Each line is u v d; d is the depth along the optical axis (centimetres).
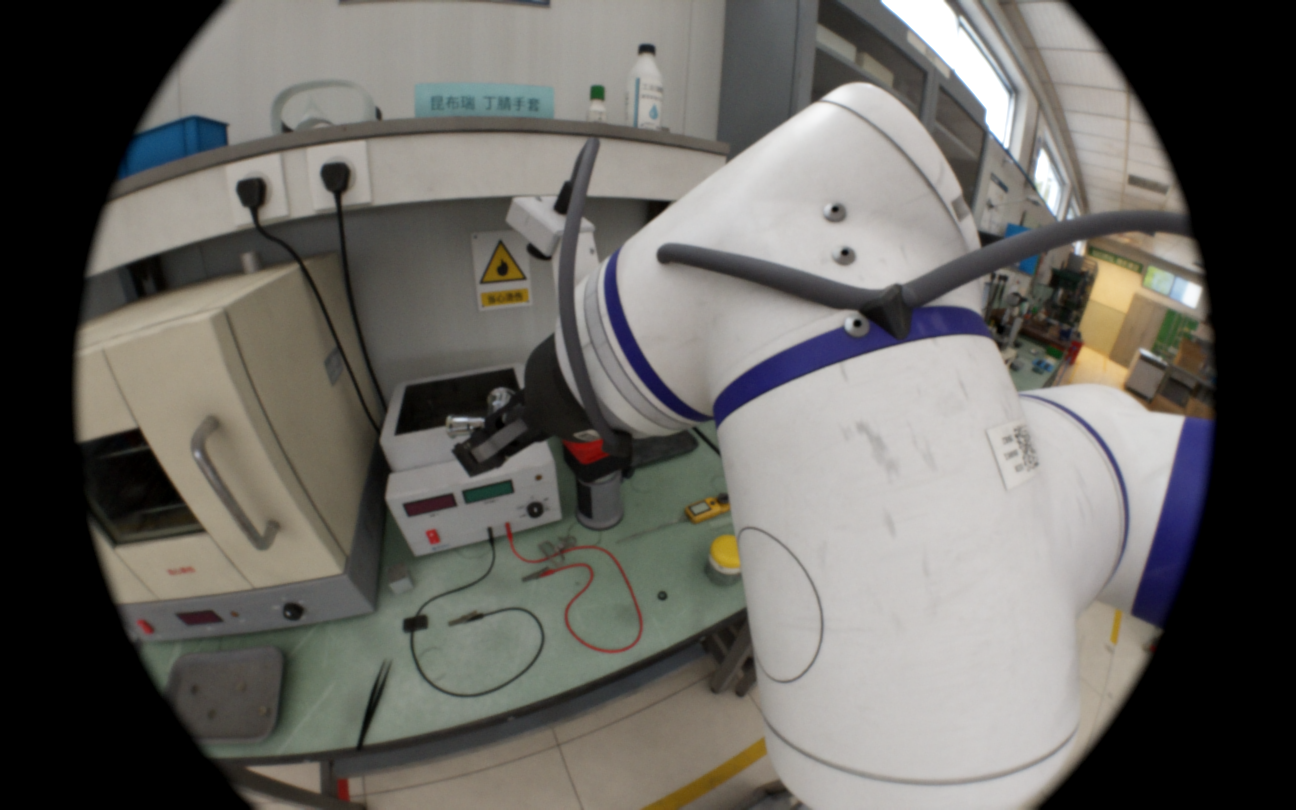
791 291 8.5
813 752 6.1
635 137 50.7
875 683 5.6
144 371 16.9
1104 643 77.8
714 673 100.6
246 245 47.6
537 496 55.9
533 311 83.7
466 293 74.5
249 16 28.0
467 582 49.2
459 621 42.8
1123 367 497.7
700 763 76.0
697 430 90.2
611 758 76.8
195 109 30.7
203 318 19.1
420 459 49.9
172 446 20.4
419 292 69.6
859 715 5.5
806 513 7.6
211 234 29.5
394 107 50.9
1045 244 6.0
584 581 51.7
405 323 70.9
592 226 19.4
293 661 31.9
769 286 8.9
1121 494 6.5
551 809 62.8
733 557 50.0
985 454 6.0
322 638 36.1
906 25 60.7
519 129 43.3
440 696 34.0
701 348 12.5
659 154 54.4
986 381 6.6
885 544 6.3
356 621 39.8
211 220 28.8
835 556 6.9
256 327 26.4
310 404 36.9
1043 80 140.4
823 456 7.6
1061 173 255.6
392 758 55.5
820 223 8.9
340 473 42.2
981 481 5.8
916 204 7.7
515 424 21.8
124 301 35.1
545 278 81.3
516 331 84.0
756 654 9.1
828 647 6.5
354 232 58.0
